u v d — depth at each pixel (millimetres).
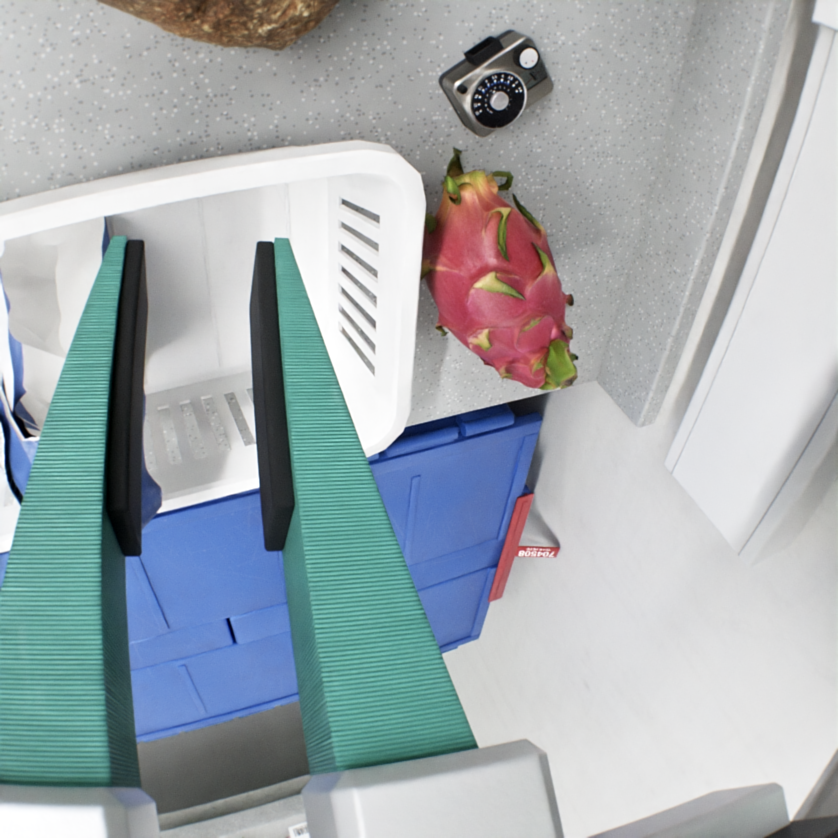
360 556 56
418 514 596
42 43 232
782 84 332
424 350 451
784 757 434
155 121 281
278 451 61
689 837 51
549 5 319
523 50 308
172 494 340
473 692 1070
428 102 334
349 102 317
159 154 293
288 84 297
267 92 296
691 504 502
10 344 231
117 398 59
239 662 643
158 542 483
